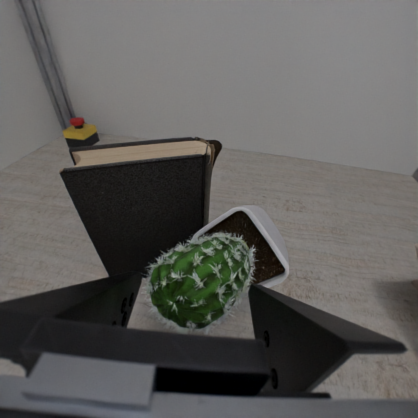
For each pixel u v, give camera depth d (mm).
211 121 631
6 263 322
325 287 324
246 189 512
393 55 451
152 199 232
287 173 580
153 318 277
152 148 229
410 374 236
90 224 228
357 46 455
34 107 585
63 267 325
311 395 59
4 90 498
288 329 86
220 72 543
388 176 606
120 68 577
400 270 353
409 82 476
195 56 529
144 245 275
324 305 301
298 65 501
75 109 681
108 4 486
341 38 452
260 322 119
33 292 290
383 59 460
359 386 227
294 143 627
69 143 623
